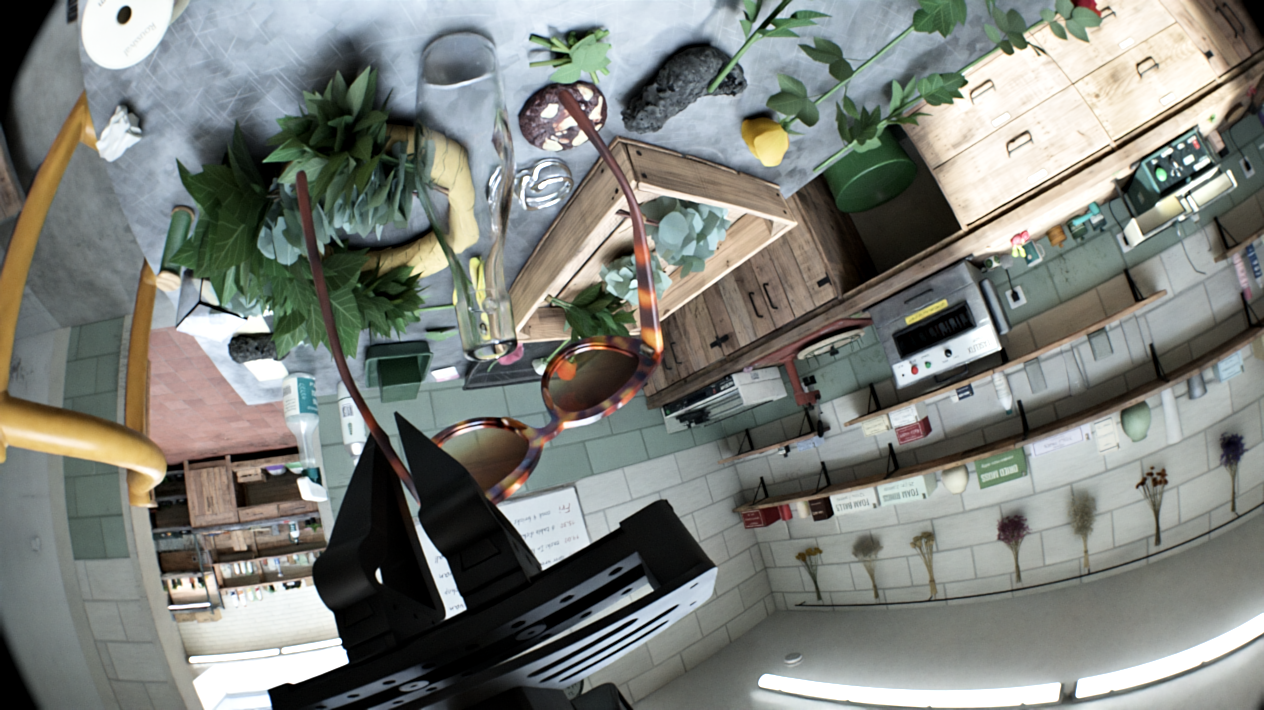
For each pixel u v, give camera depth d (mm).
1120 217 1013
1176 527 799
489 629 94
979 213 1160
